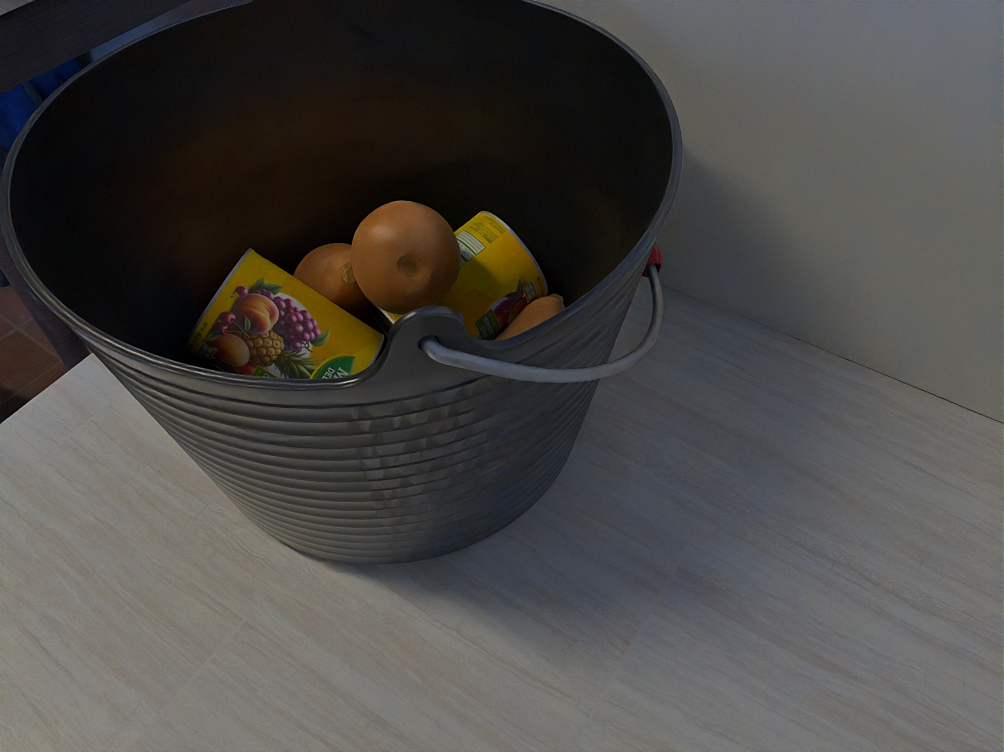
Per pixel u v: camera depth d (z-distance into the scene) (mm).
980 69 439
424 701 457
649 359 617
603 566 508
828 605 491
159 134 508
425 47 550
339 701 457
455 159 594
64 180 442
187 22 499
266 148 568
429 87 565
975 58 437
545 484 511
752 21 490
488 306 551
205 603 495
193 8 1744
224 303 495
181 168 528
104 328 430
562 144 535
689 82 539
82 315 402
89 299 428
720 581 501
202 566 511
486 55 540
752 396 594
